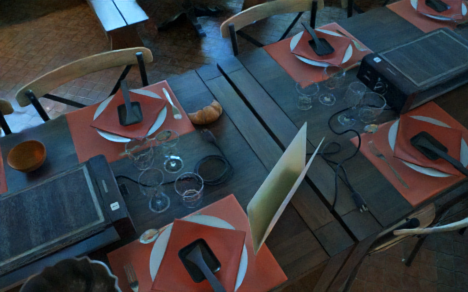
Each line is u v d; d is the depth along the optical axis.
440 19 1.696
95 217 0.941
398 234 0.963
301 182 1.139
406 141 1.221
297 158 1.023
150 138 1.256
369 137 1.249
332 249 1.000
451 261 1.752
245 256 0.967
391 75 1.273
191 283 0.935
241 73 1.465
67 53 2.813
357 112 1.323
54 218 0.940
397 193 1.109
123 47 2.607
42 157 1.143
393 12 1.735
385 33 1.628
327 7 3.177
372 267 1.740
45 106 2.449
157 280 0.926
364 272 1.726
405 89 1.231
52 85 1.359
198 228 1.022
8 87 2.574
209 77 1.451
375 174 1.153
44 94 1.349
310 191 1.118
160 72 2.652
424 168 1.141
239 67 1.487
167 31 2.974
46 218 0.940
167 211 1.079
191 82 1.434
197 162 1.171
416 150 1.197
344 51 1.503
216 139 1.250
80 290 0.930
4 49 2.857
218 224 1.028
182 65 2.698
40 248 0.891
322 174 1.157
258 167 1.176
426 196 1.101
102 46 2.859
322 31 1.601
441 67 1.301
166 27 2.959
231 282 0.923
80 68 1.397
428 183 1.130
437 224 1.123
